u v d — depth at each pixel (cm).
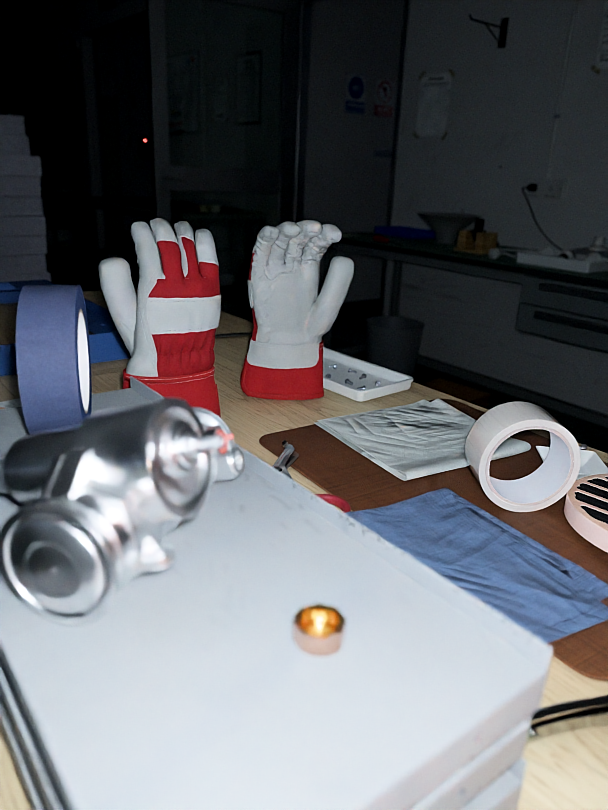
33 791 28.2
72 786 21.1
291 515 40.6
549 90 277.7
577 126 270.9
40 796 29.3
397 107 346.0
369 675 28.0
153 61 358.5
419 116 335.7
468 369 340.5
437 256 266.7
